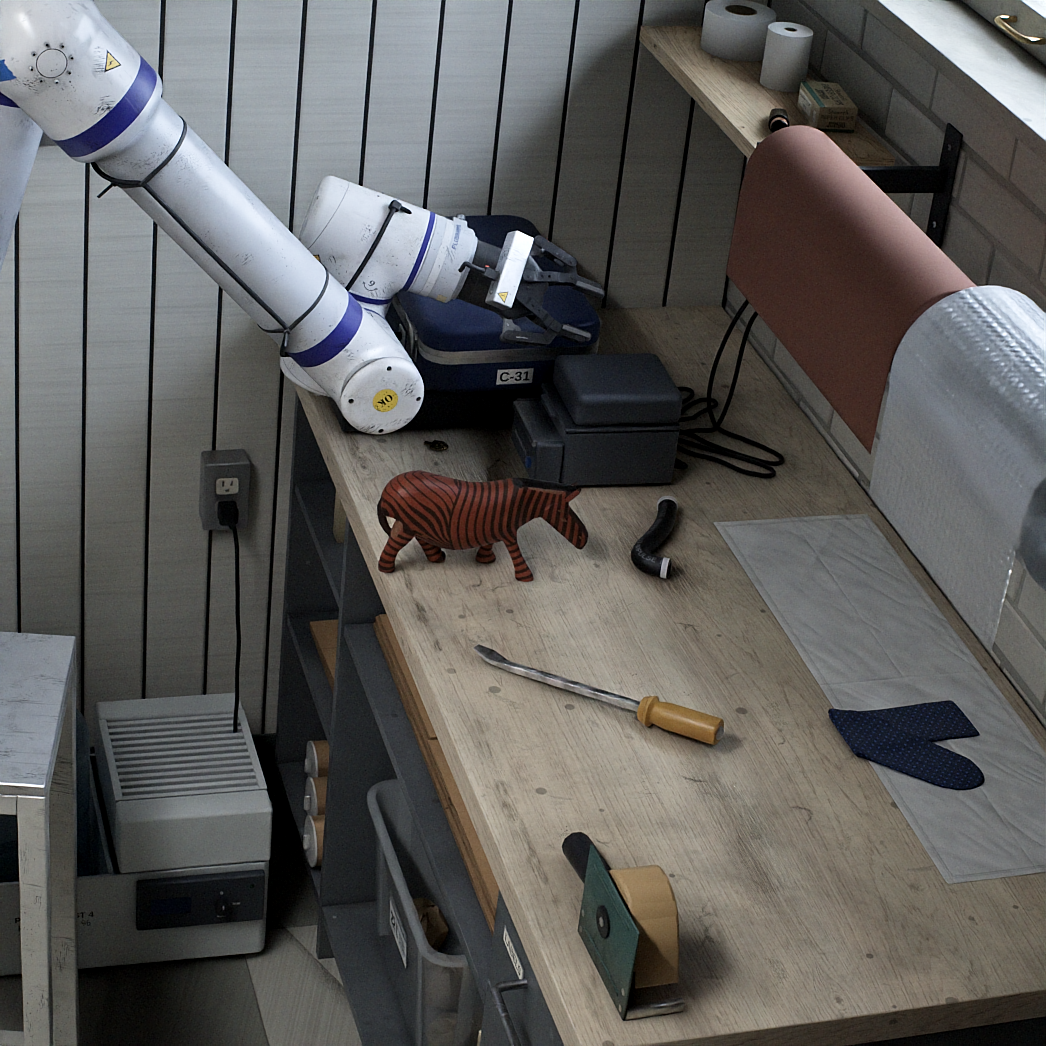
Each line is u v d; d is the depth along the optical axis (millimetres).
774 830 2472
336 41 3225
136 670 3675
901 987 2271
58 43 2310
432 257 2743
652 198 3489
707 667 2730
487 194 3412
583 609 2813
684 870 2399
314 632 3565
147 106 2389
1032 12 2836
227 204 2488
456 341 3062
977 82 2739
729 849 2437
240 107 3238
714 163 3487
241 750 3497
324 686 3486
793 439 3244
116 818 3357
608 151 3429
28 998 2727
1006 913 2385
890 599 2899
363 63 3253
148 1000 3429
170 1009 3418
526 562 2893
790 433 3259
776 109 2990
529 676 2668
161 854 3367
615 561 2916
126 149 2409
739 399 3333
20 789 2569
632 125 3417
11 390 3366
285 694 3723
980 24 2941
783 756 2591
